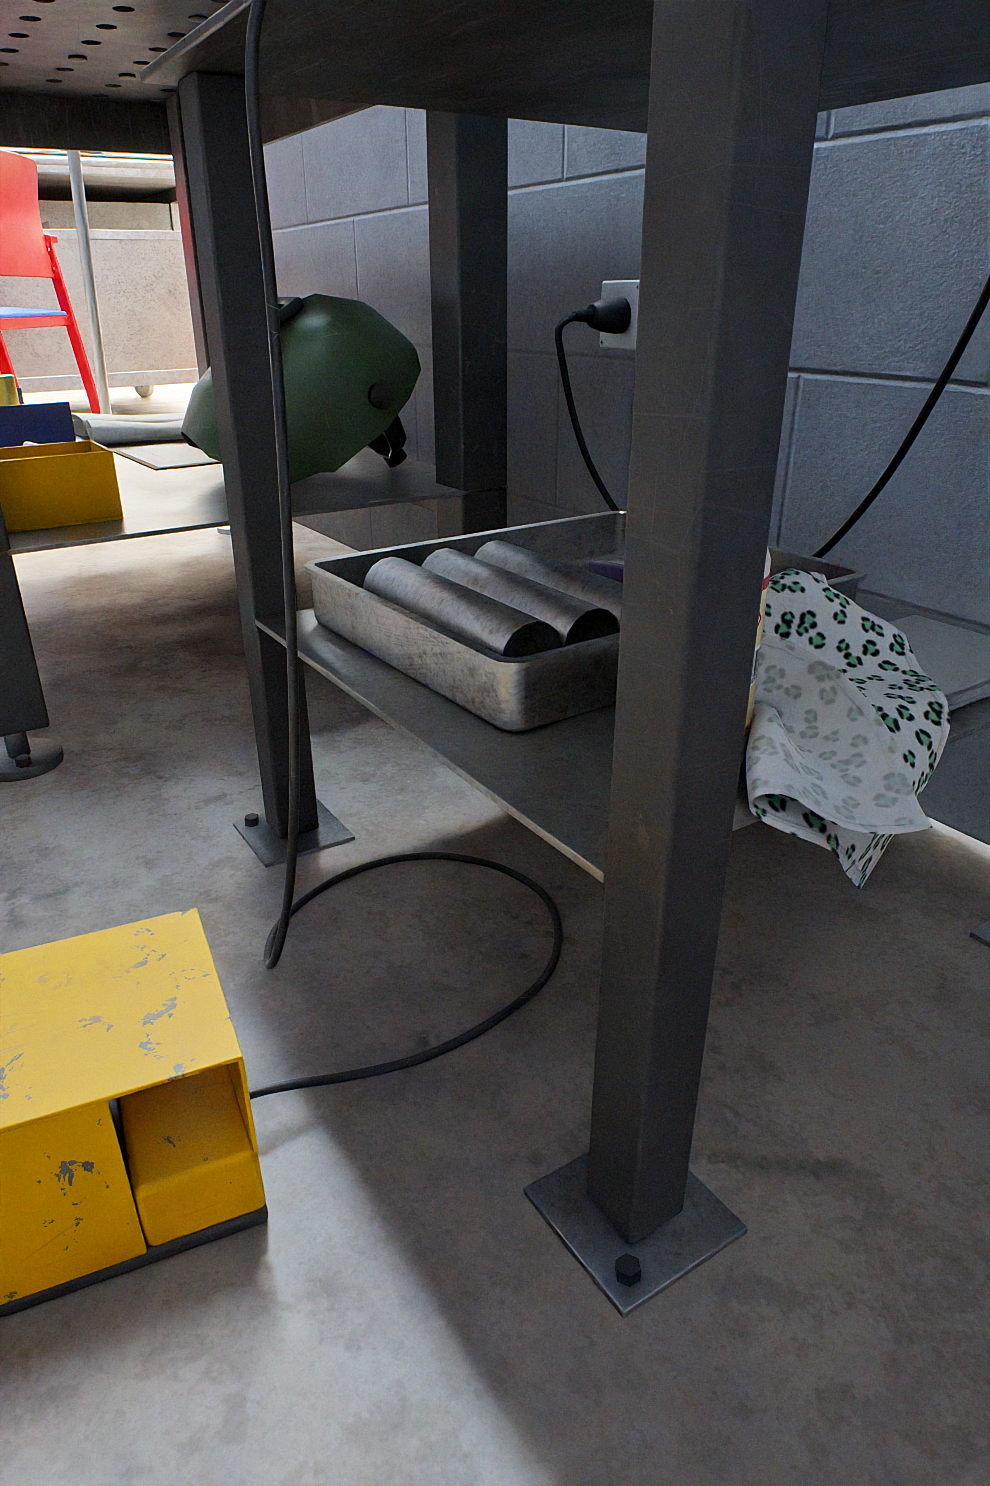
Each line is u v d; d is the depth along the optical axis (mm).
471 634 625
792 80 284
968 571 828
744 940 750
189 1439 420
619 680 389
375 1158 562
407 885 825
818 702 557
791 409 945
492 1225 520
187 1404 434
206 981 516
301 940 755
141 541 2010
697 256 301
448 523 1234
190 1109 520
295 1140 574
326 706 1187
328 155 1622
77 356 2784
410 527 1696
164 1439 420
